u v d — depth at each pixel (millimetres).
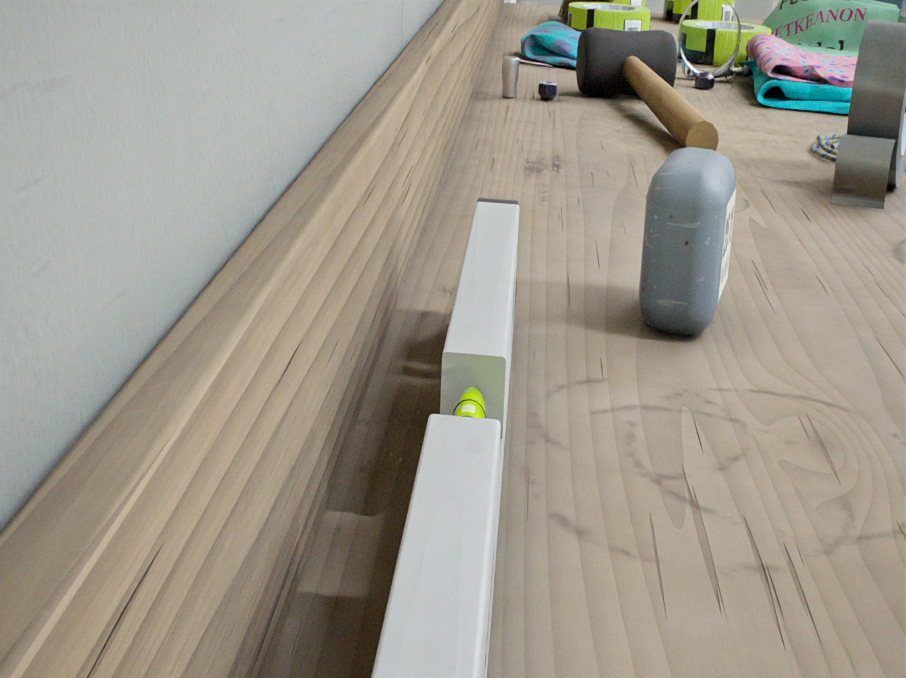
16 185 198
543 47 1447
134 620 208
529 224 768
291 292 331
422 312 605
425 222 745
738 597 377
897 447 487
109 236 243
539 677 334
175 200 287
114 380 251
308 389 366
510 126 1064
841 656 351
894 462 474
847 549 409
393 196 565
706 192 564
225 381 263
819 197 878
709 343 586
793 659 349
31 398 209
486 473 314
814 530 420
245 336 281
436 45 762
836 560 402
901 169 913
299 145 435
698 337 593
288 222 363
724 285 611
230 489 273
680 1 1916
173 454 226
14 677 160
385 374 529
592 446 472
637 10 1647
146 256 267
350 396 457
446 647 243
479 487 307
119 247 249
